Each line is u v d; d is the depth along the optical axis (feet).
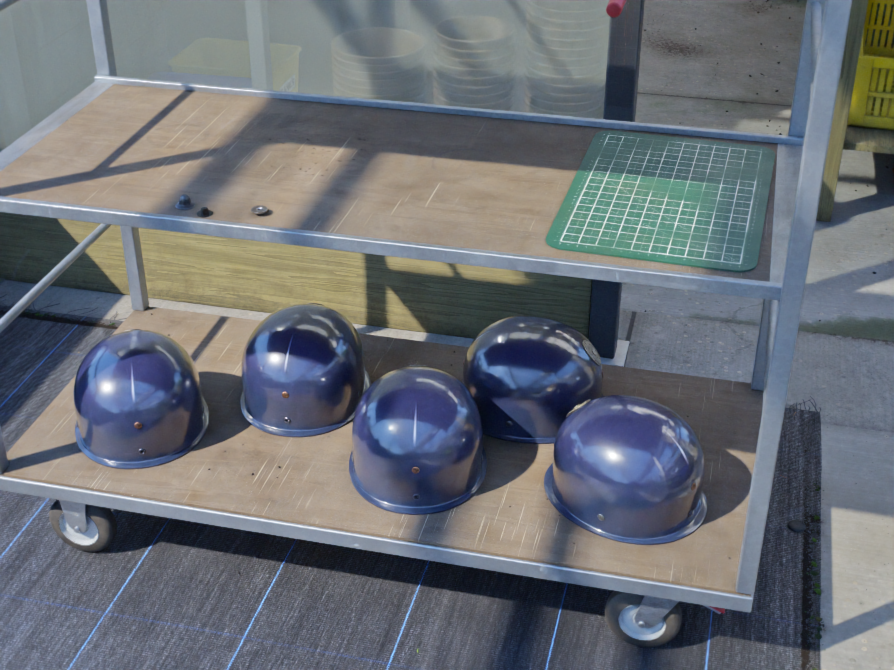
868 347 9.609
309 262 9.724
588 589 7.380
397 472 6.879
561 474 6.919
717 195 6.487
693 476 6.716
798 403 8.982
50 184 6.646
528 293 9.403
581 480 6.767
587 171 6.740
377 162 6.871
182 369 7.396
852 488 8.168
